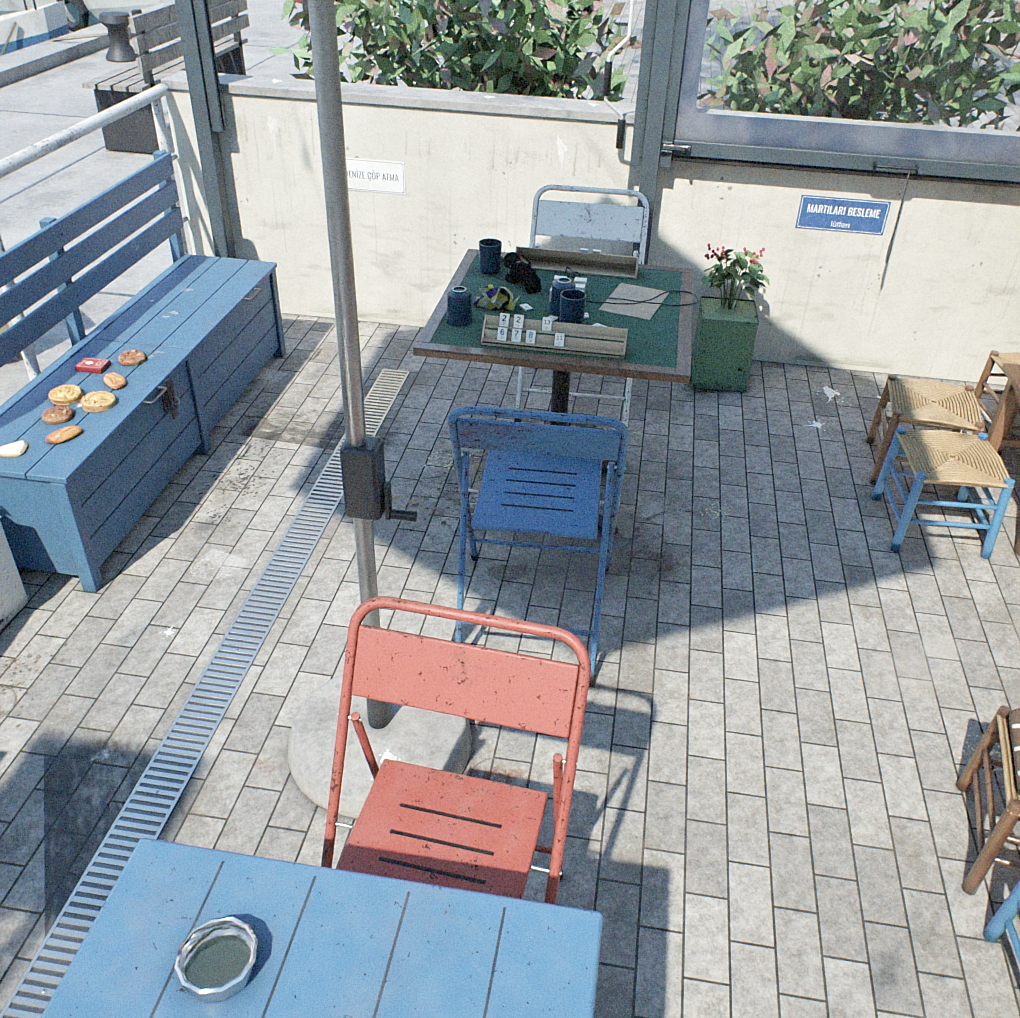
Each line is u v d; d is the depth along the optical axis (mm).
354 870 1714
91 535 2908
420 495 3432
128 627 2836
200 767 2433
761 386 4188
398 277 4428
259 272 3944
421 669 1731
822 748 2552
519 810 1831
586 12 5586
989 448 3257
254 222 4383
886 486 3409
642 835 2314
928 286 4075
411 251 4345
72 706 2582
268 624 2861
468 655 1712
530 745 2527
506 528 2560
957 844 2324
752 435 3849
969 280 4034
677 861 2260
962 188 3830
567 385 3199
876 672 2789
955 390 3596
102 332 3453
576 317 2868
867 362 4312
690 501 3460
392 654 1738
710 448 3758
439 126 4008
